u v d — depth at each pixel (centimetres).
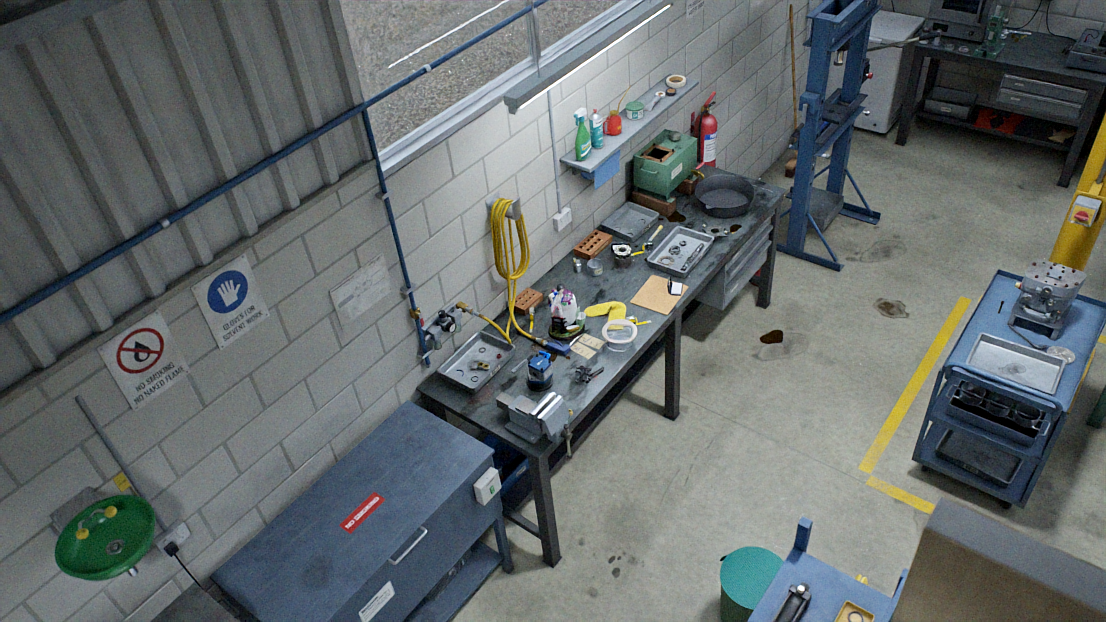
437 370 405.6
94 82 237.4
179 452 307.0
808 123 528.2
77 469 276.0
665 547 430.4
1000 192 631.0
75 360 258.8
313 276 329.0
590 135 437.2
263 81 280.7
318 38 292.1
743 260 490.5
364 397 379.4
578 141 425.4
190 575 325.8
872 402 490.1
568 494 460.0
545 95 407.5
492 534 445.0
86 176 244.1
